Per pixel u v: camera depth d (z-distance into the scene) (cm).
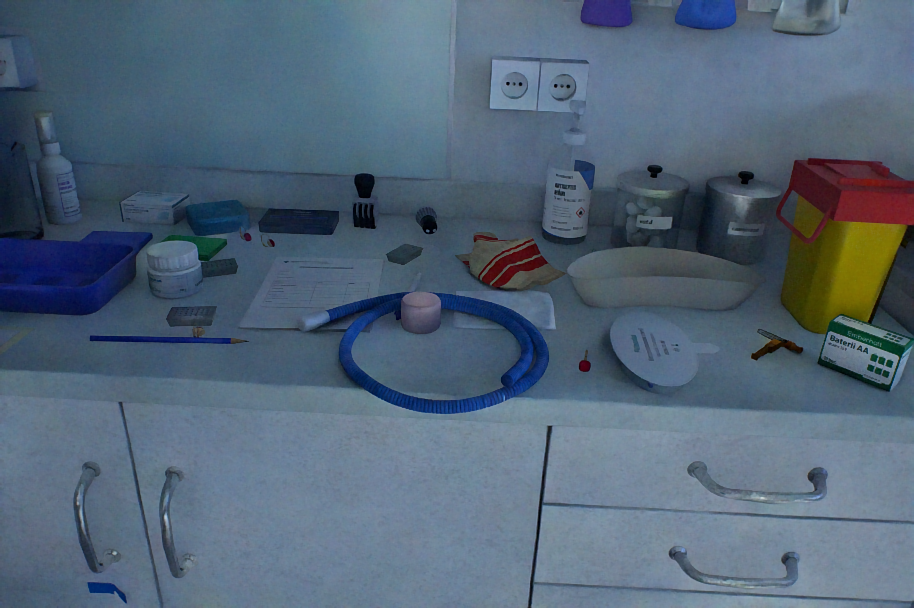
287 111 113.1
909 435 70.6
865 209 76.7
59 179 105.1
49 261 92.1
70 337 77.4
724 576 77.4
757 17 105.1
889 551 79.9
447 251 104.6
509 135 113.9
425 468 77.0
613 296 88.3
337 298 88.0
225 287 90.4
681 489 77.1
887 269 80.8
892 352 72.6
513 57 107.6
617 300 88.8
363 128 113.9
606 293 87.8
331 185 116.4
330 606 86.6
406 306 80.6
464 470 77.0
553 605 85.3
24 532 83.2
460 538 81.2
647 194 100.9
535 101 107.0
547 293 91.9
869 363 74.6
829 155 113.4
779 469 75.5
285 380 71.4
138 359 73.9
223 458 77.4
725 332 84.8
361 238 108.0
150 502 80.5
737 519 78.6
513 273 94.3
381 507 79.6
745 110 110.9
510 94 108.3
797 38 106.1
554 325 84.0
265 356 75.5
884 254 79.6
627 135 113.2
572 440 74.8
